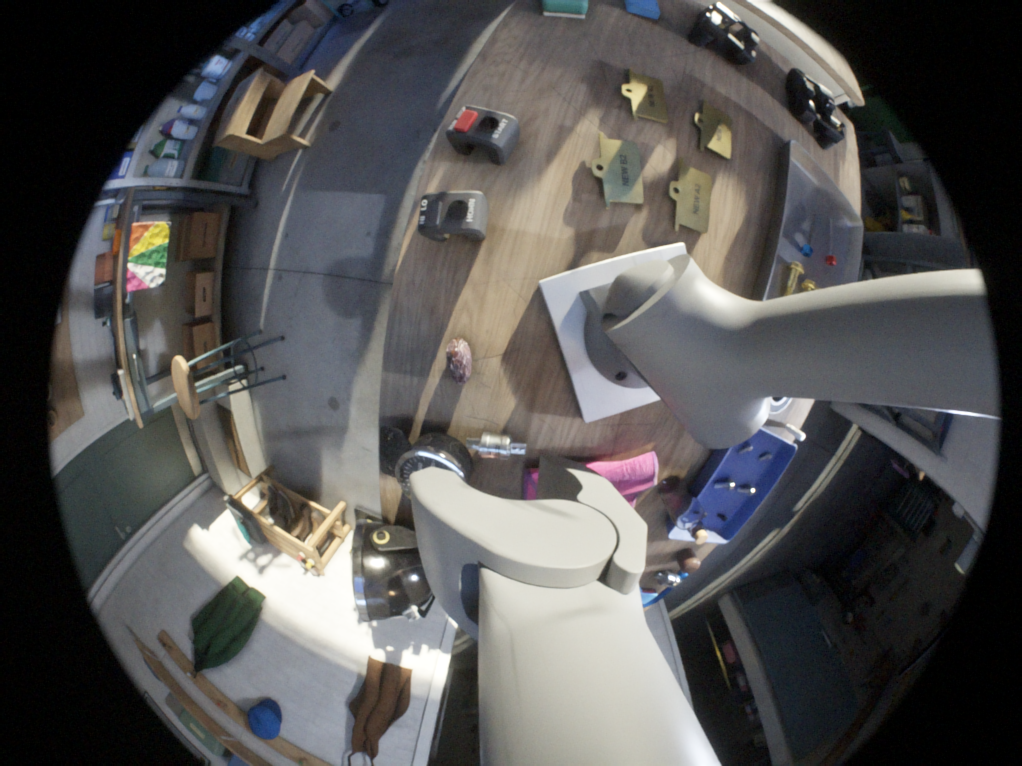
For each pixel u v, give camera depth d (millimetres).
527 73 129
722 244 194
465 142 157
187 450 963
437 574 112
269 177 661
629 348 127
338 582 1242
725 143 136
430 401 285
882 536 998
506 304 240
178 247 444
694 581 1723
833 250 157
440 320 249
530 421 288
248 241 813
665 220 194
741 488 304
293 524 1426
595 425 286
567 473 149
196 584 588
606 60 111
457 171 186
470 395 280
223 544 945
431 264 226
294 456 1393
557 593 74
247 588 827
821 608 1473
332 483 1449
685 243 201
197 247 518
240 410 1150
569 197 194
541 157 178
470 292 237
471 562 89
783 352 67
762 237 181
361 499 1477
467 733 2322
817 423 1074
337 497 1501
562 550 81
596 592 74
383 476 337
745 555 1595
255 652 560
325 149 650
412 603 278
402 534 302
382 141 672
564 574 74
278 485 1333
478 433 298
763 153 132
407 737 576
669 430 283
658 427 283
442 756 1782
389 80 502
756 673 999
